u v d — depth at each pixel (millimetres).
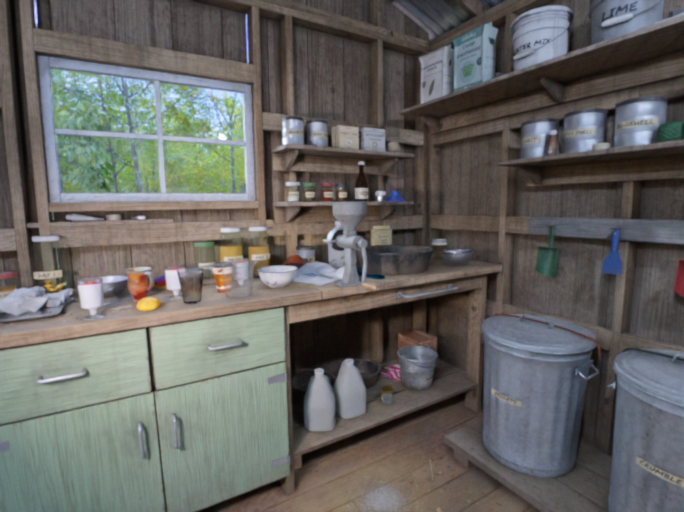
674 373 1105
